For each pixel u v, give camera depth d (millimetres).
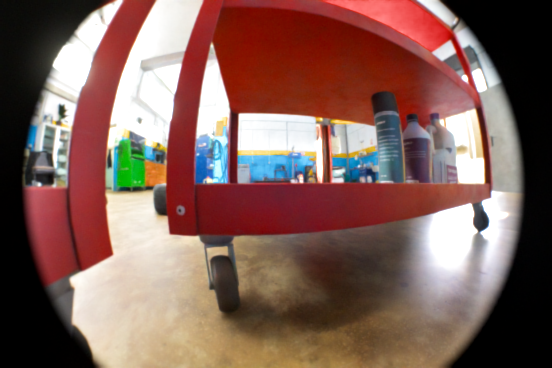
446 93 294
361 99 480
